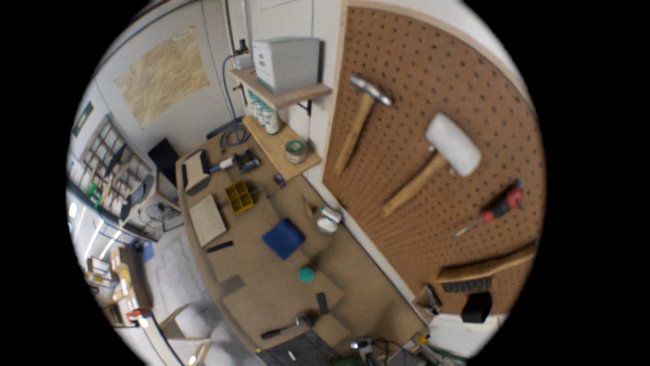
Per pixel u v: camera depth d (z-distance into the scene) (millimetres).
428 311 277
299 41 246
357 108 328
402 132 259
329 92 386
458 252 214
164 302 978
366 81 232
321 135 581
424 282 371
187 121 1211
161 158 1175
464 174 136
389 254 526
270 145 716
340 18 174
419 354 575
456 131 129
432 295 305
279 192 947
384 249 545
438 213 255
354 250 770
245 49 579
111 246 817
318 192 949
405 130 250
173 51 549
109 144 504
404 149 276
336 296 640
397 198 316
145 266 1181
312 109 529
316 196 936
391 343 429
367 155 392
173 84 804
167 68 635
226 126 1566
